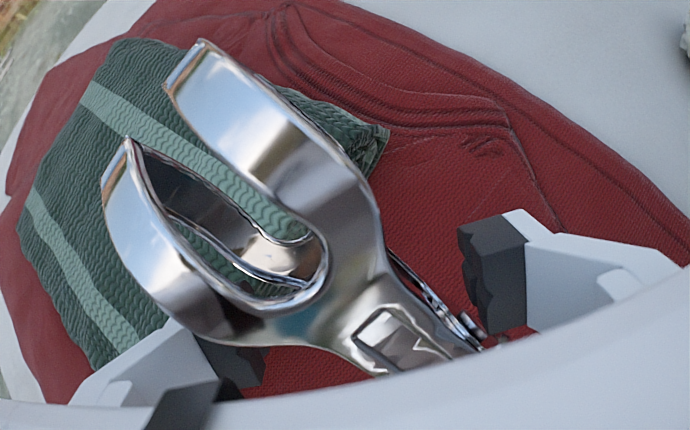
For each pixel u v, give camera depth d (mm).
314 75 202
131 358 57
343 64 200
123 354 59
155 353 59
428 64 192
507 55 188
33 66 1887
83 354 184
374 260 56
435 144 176
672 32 162
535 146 168
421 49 196
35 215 192
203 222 80
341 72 200
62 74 306
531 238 62
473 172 168
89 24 332
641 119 159
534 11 191
